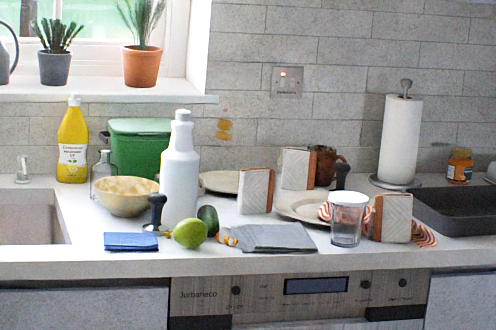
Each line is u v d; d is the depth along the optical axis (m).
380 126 2.761
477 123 2.845
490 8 2.758
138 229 2.185
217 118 2.625
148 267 2.021
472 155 2.868
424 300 2.249
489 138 2.869
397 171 2.645
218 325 2.123
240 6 2.560
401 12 2.687
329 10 2.629
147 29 2.635
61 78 2.558
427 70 2.755
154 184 2.307
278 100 2.658
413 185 2.654
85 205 2.317
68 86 2.572
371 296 2.206
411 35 2.713
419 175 2.806
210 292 2.095
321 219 2.307
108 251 2.038
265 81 2.634
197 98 2.591
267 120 2.665
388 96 2.638
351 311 2.239
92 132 2.543
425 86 2.766
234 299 2.115
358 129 2.745
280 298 2.145
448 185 2.727
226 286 2.101
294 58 2.638
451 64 2.771
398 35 2.702
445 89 2.786
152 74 2.616
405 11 2.689
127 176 2.337
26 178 2.444
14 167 2.511
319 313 2.217
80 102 2.442
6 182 2.440
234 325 2.158
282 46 2.620
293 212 2.332
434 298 2.256
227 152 2.658
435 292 2.253
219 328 2.125
